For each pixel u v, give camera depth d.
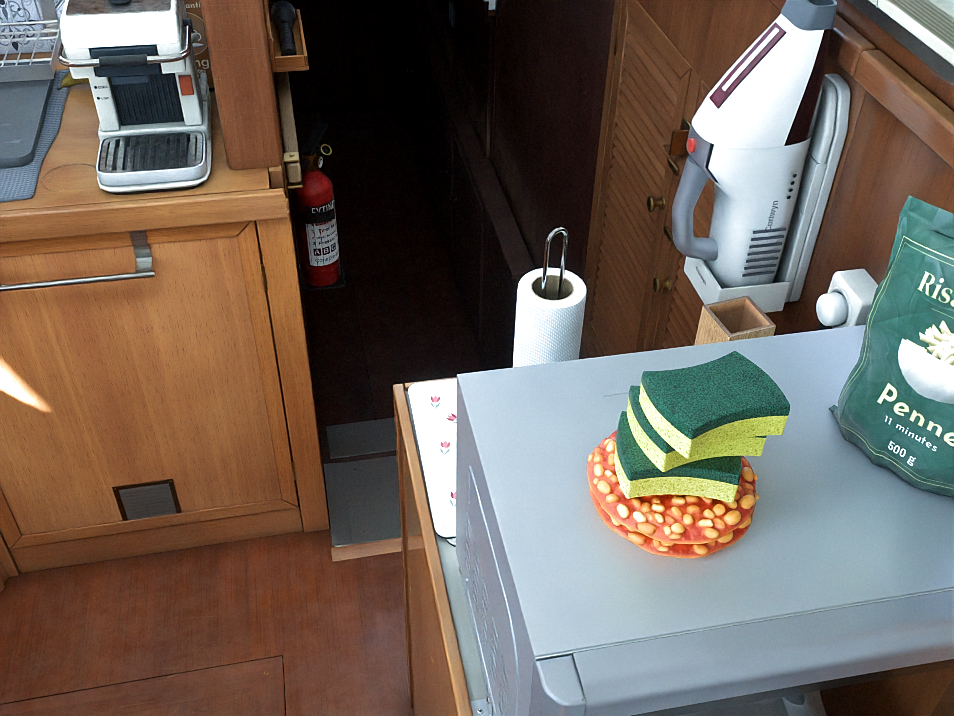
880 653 0.679
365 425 3.008
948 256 0.683
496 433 0.815
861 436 0.794
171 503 1.856
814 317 1.297
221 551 1.942
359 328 3.660
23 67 1.627
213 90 1.685
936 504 0.767
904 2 0.959
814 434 0.822
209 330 1.614
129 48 1.313
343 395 3.385
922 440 0.746
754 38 1.374
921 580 0.713
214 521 1.911
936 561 0.726
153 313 1.571
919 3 0.937
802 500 0.767
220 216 1.455
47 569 1.904
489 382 0.862
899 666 0.692
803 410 0.843
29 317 1.530
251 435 1.784
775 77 1.104
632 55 1.871
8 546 1.837
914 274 0.703
